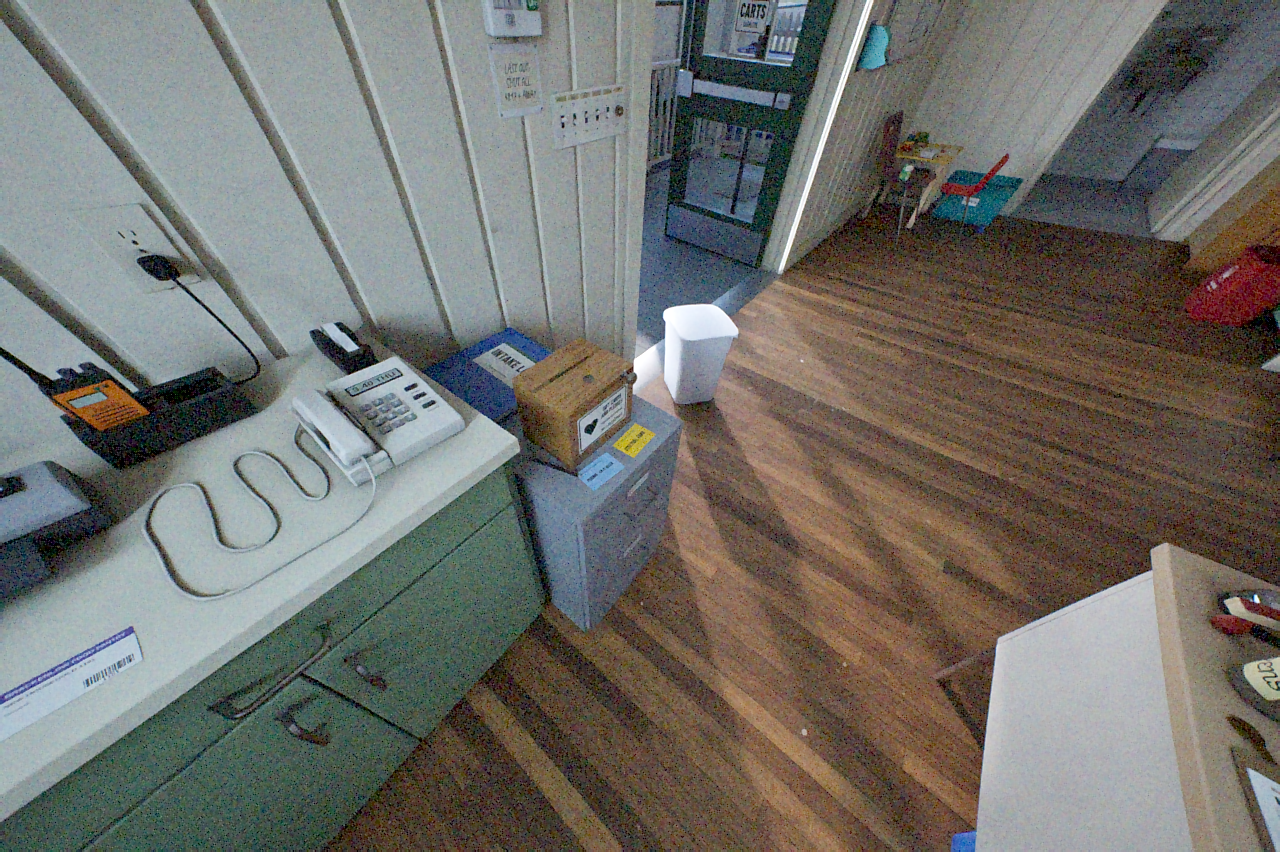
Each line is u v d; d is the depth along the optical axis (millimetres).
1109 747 760
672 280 3139
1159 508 1859
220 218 747
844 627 1443
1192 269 3400
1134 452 2076
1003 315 2923
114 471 683
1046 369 2511
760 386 2319
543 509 982
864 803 1147
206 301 780
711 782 1153
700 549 1615
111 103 633
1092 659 876
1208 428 2207
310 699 715
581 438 935
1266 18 4109
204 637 526
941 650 1413
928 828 1128
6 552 558
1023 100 3804
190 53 660
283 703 674
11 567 546
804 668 1350
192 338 789
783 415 2163
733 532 1673
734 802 1130
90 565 584
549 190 1218
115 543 605
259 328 863
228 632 530
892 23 2616
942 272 3358
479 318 1230
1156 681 751
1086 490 1907
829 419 2155
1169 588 793
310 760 793
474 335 1244
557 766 1162
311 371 864
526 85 1033
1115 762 740
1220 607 772
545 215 1246
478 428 776
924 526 1736
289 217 809
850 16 2337
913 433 2108
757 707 1272
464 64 917
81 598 557
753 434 2058
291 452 720
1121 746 744
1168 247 3677
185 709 558
